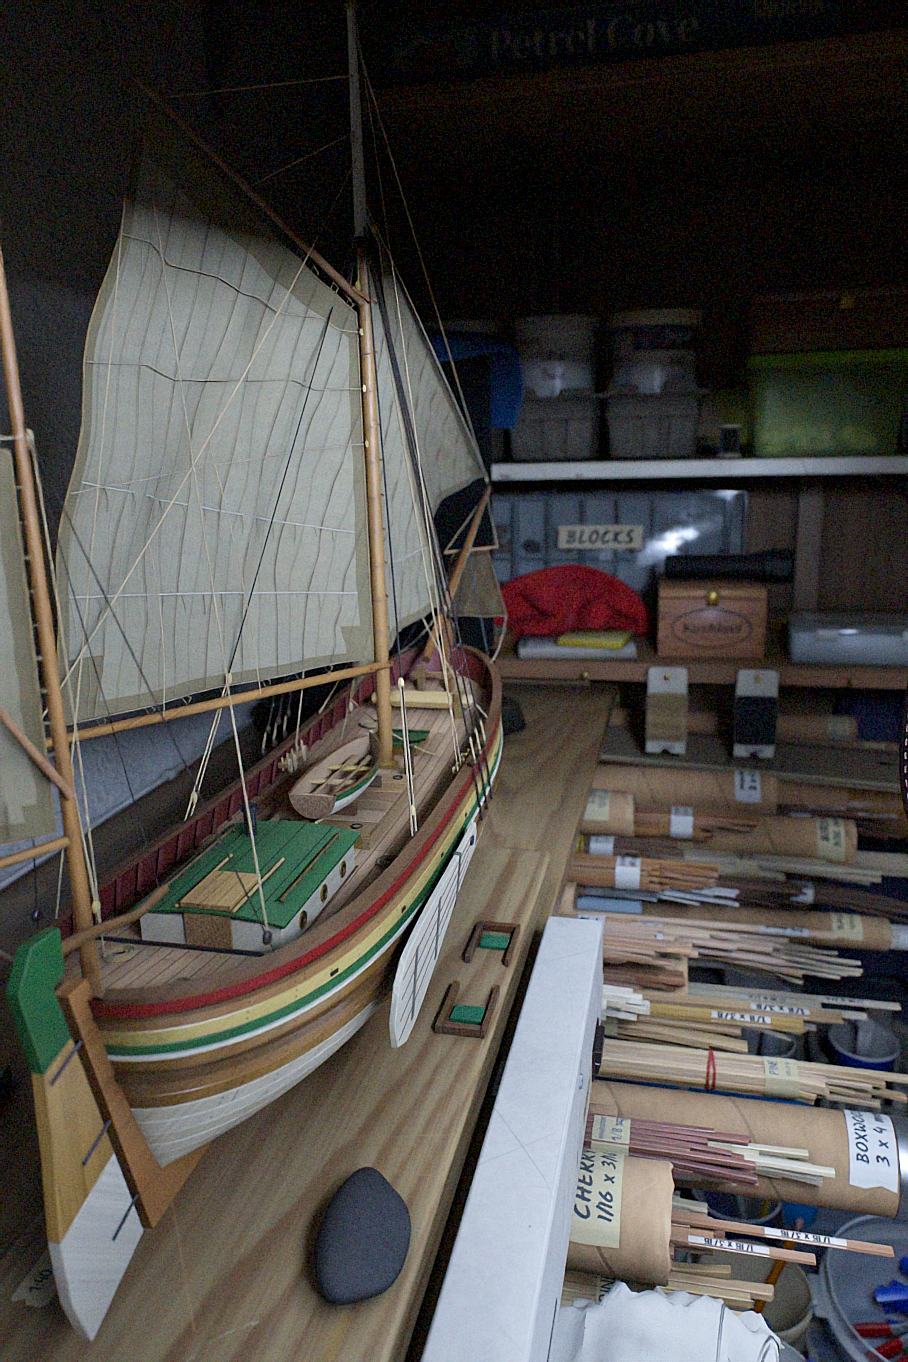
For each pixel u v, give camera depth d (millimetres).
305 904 354
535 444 1086
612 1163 460
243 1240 326
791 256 1294
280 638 467
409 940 354
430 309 1428
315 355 466
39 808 275
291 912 338
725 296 1325
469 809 479
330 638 496
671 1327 395
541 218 1306
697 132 1104
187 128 391
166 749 857
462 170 1233
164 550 414
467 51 1009
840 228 1273
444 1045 429
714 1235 458
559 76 957
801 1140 535
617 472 1037
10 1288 310
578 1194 447
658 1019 624
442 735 581
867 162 1248
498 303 1396
